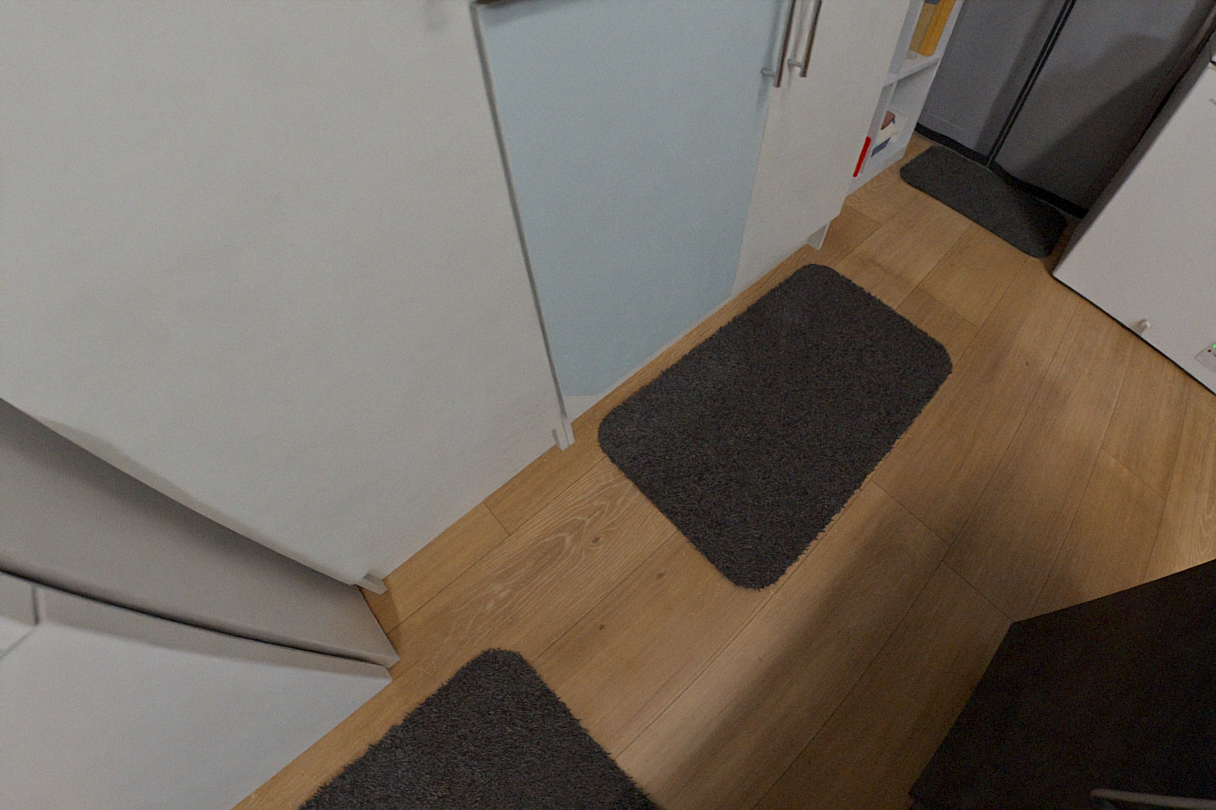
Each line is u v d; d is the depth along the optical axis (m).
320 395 0.509
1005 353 1.231
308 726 0.608
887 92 1.336
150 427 0.373
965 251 1.469
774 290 1.340
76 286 0.269
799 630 0.869
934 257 1.447
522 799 0.707
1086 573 0.889
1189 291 1.070
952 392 1.160
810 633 0.864
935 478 1.032
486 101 0.433
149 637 0.315
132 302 0.308
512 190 0.534
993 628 0.845
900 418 1.106
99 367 0.311
